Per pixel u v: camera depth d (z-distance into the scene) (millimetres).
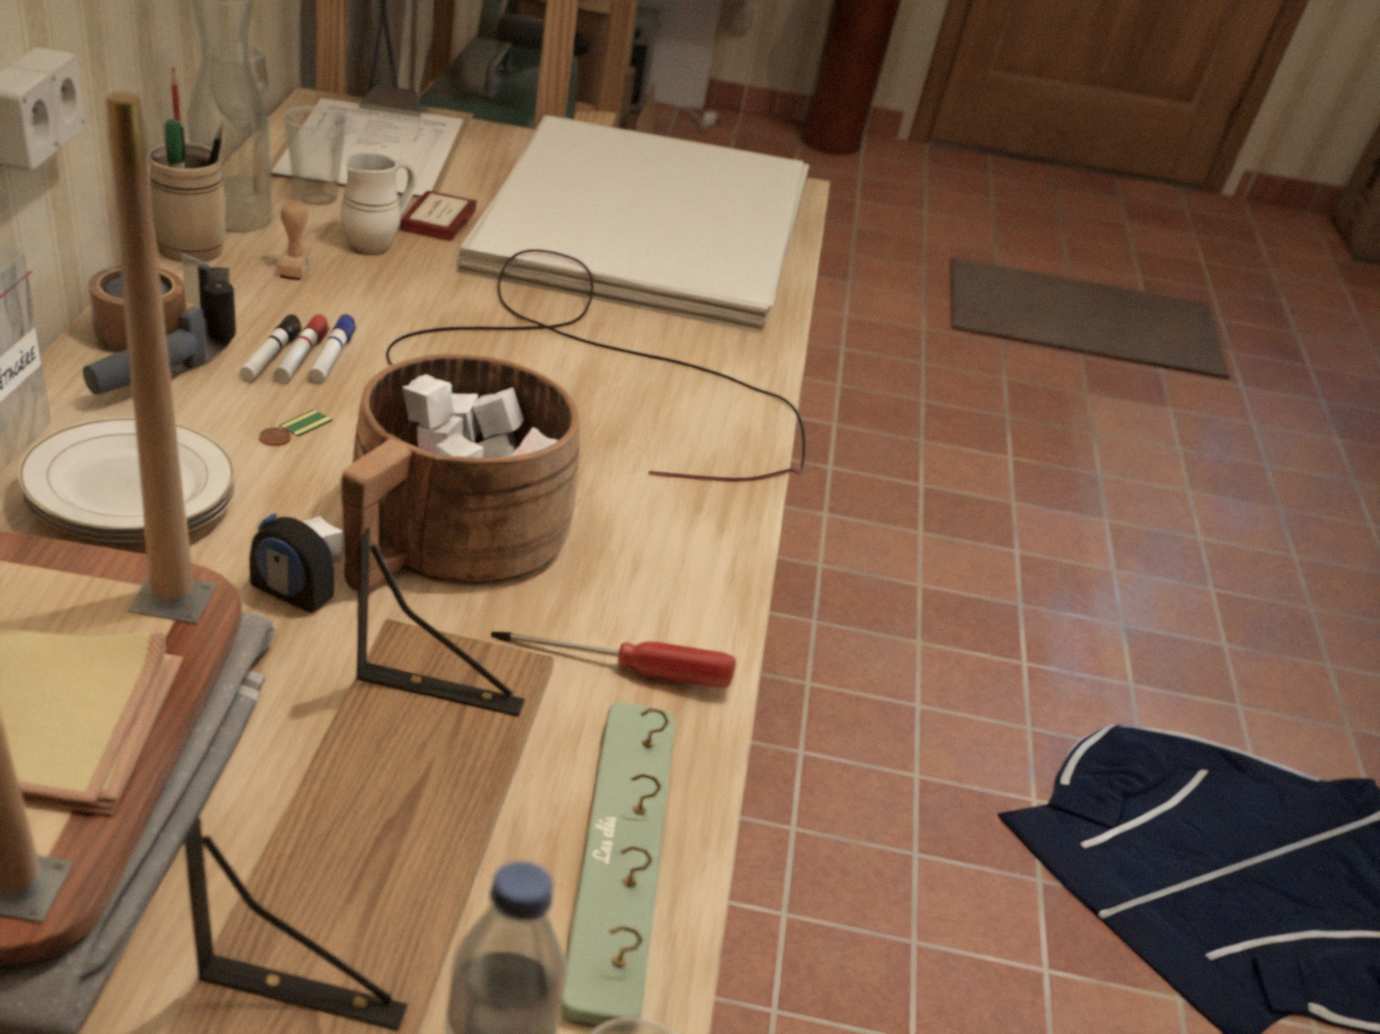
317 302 1593
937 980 2048
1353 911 2214
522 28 2425
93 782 940
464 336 1570
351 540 1189
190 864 826
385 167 1654
